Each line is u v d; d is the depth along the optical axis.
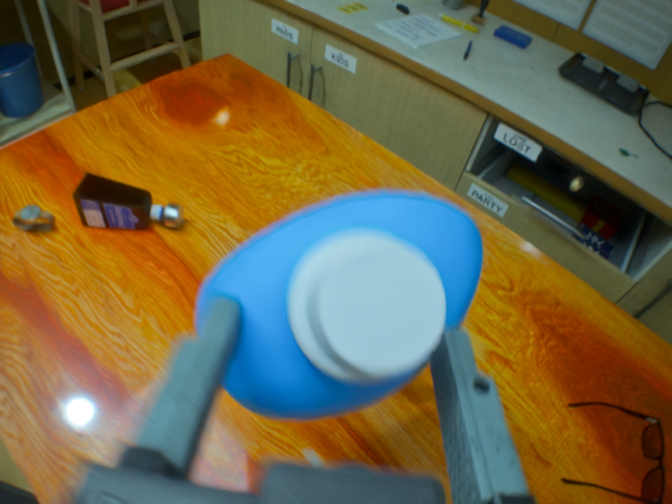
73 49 2.036
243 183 0.836
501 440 0.117
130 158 0.844
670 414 0.621
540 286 0.763
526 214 1.028
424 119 1.078
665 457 0.572
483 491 0.103
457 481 0.118
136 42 2.412
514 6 1.229
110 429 0.519
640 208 1.214
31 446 0.485
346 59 1.133
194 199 0.793
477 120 0.979
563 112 0.925
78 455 0.491
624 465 0.562
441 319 0.122
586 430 0.594
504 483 0.104
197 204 0.786
